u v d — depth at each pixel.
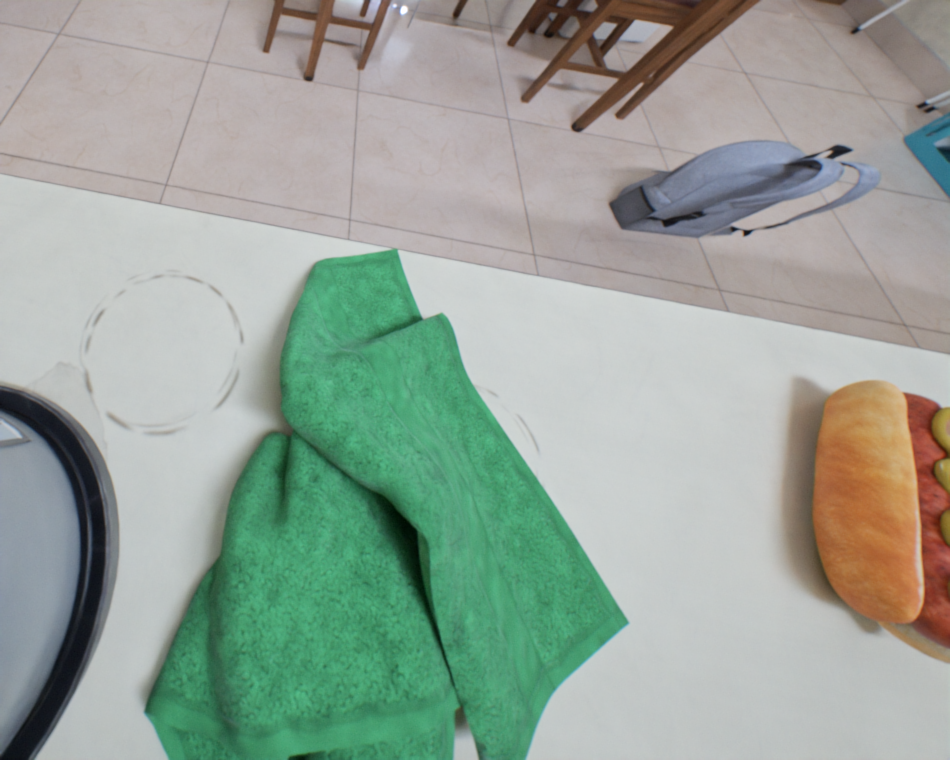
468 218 1.348
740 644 0.223
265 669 0.172
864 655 0.225
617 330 0.307
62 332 0.271
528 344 0.295
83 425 0.246
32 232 0.304
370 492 0.223
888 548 0.217
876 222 1.503
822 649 0.225
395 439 0.216
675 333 0.310
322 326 0.268
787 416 0.287
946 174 1.613
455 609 0.186
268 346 0.278
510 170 1.468
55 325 0.272
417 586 0.198
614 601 0.223
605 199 1.441
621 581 0.232
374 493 0.224
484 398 0.274
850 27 2.178
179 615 0.208
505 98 1.655
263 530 0.194
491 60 1.767
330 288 0.291
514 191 1.422
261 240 0.317
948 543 0.214
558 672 0.207
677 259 1.343
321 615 0.183
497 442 0.257
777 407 0.289
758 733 0.206
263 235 0.320
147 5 1.741
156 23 1.689
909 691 0.219
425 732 0.171
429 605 0.195
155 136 1.399
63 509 0.186
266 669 0.172
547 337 0.299
